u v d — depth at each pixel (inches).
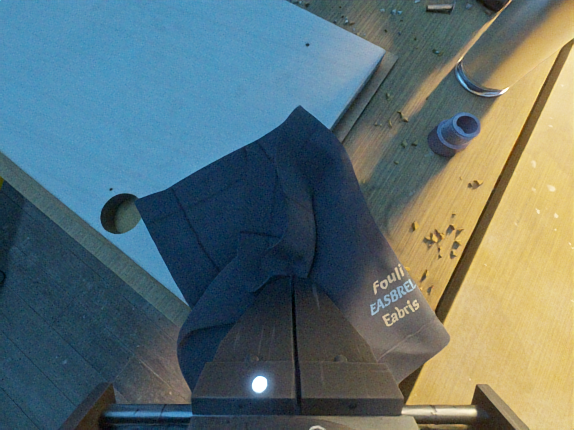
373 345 6.02
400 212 7.17
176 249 5.60
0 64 7.81
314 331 3.89
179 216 5.93
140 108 7.28
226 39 7.99
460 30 9.09
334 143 5.94
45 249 38.19
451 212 7.15
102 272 37.11
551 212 10.30
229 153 6.77
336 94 7.34
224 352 3.42
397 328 6.08
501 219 10.24
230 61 7.73
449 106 8.17
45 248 38.23
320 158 6.16
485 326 9.11
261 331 3.87
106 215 6.58
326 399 2.54
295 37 7.98
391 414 2.60
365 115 8.11
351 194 5.74
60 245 38.34
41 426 31.75
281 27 8.11
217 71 7.63
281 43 7.92
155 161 6.78
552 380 8.61
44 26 8.24
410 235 6.98
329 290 5.64
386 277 6.32
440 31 9.09
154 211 5.82
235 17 8.26
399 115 8.10
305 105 7.24
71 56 7.86
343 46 7.85
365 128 7.97
